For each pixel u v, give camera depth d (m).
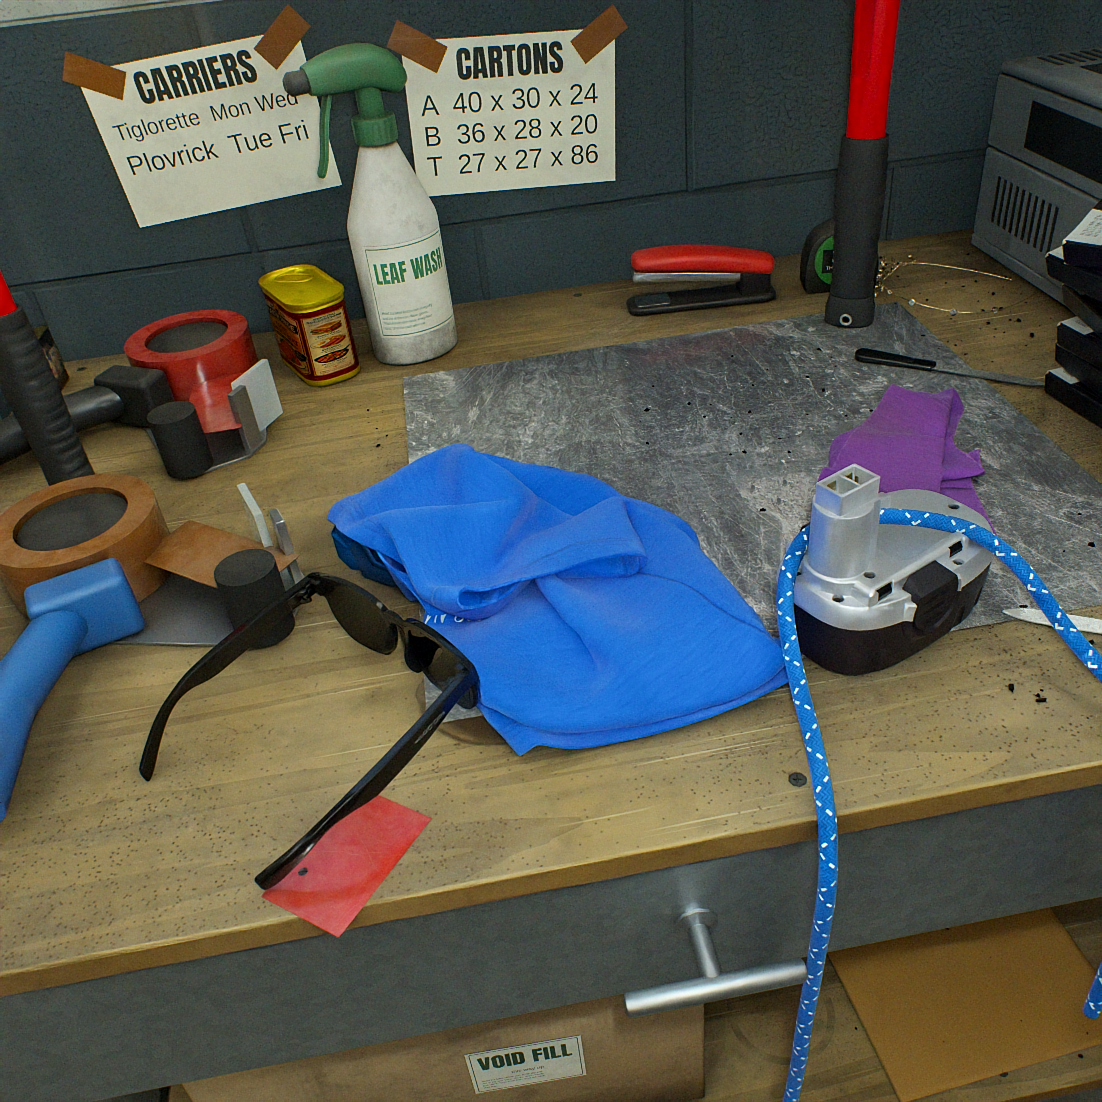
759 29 0.957
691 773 0.530
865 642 0.551
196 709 0.602
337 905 0.484
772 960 0.607
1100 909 1.069
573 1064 0.880
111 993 0.522
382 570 0.656
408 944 0.538
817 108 1.009
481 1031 0.830
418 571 0.588
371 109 0.839
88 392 0.870
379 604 0.586
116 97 0.902
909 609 0.544
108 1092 0.576
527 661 0.566
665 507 0.726
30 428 0.737
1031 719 0.539
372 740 0.569
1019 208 0.960
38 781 0.567
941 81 1.013
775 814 0.504
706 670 0.554
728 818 0.505
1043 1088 0.931
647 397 0.861
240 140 0.939
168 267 0.999
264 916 0.483
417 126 0.957
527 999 0.589
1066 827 0.573
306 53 0.908
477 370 0.931
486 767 0.546
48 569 0.644
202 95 0.912
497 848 0.502
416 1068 0.852
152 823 0.535
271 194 0.972
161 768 0.566
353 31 0.903
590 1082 0.904
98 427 0.909
